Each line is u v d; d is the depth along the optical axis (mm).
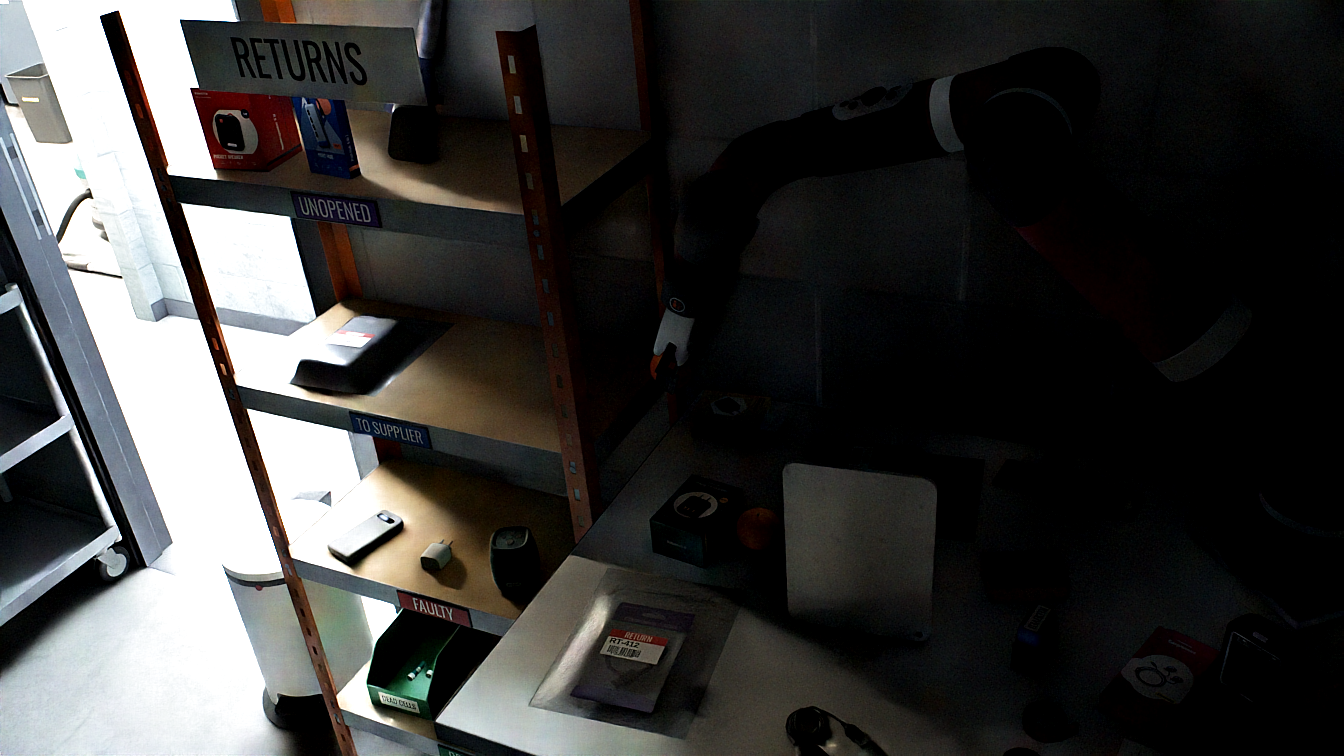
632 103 1752
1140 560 1502
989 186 1175
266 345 4216
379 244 2136
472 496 2261
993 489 1658
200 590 3023
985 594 1470
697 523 1552
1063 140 1139
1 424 2862
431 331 2057
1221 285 1149
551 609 1513
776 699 1345
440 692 2303
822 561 1388
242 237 4105
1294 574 1410
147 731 2603
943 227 1633
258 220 4024
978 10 1464
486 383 1882
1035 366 1679
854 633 1427
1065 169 1128
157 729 2606
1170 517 1572
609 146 1700
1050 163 1130
